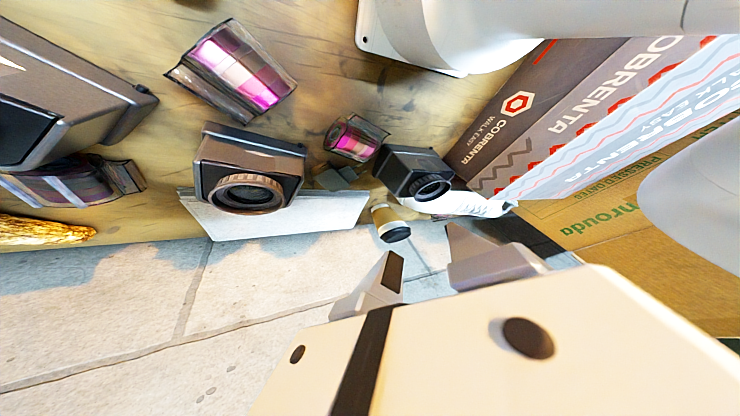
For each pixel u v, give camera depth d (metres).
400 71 0.178
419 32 0.113
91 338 0.194
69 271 0.232
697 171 0.067
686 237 0.077
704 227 0.070
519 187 0.236
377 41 0.150
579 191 0.366
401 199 0.340
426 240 0.487
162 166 0.190
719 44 0.117
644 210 0.090
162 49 0.123
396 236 0.333
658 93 0.144
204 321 0.230
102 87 0.114
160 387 0.181
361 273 0.350
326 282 0.316
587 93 0.160
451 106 0.231
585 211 0.359
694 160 0.069
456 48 0.118
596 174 0.286
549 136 0.185
